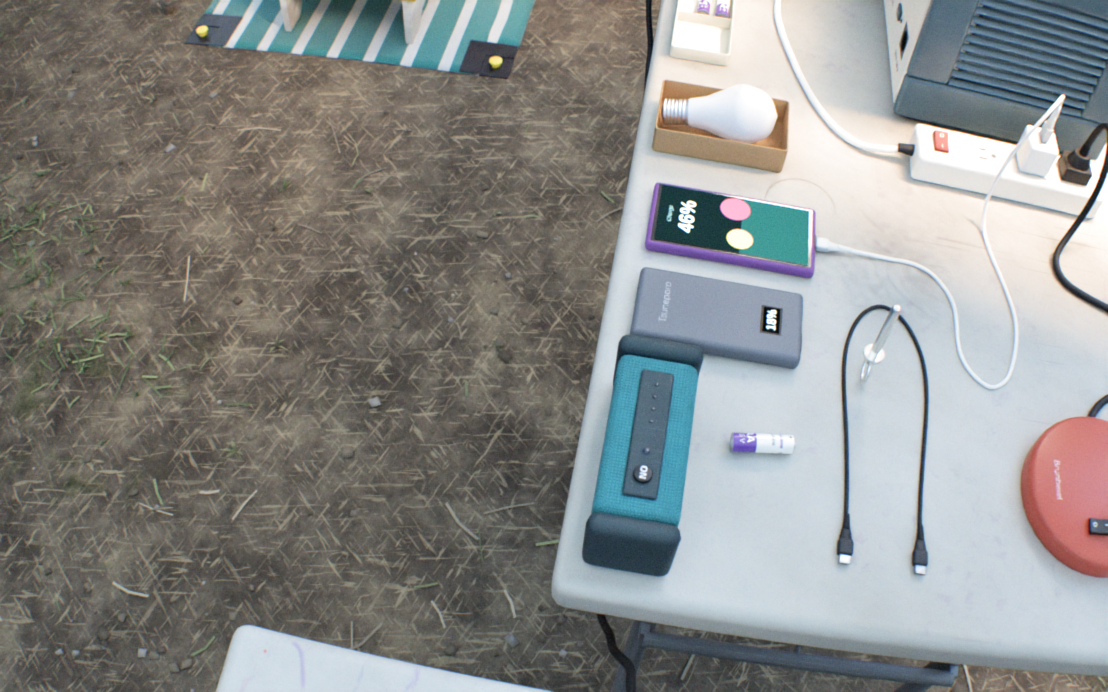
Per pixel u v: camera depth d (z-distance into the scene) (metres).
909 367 0.803
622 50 2.135
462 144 1.952
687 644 1.018
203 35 2.125
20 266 1.746
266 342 1.673
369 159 1.921
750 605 0.684
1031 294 0.853
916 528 0.721
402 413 1.607
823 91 0.990
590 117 2.009
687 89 0.947
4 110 1.993
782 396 0.782
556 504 1.529
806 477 0.743
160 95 2.018
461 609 1.427
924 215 0.900
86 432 1.556
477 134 1.969
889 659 1.400
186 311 1.702
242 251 1.782
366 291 1.741
